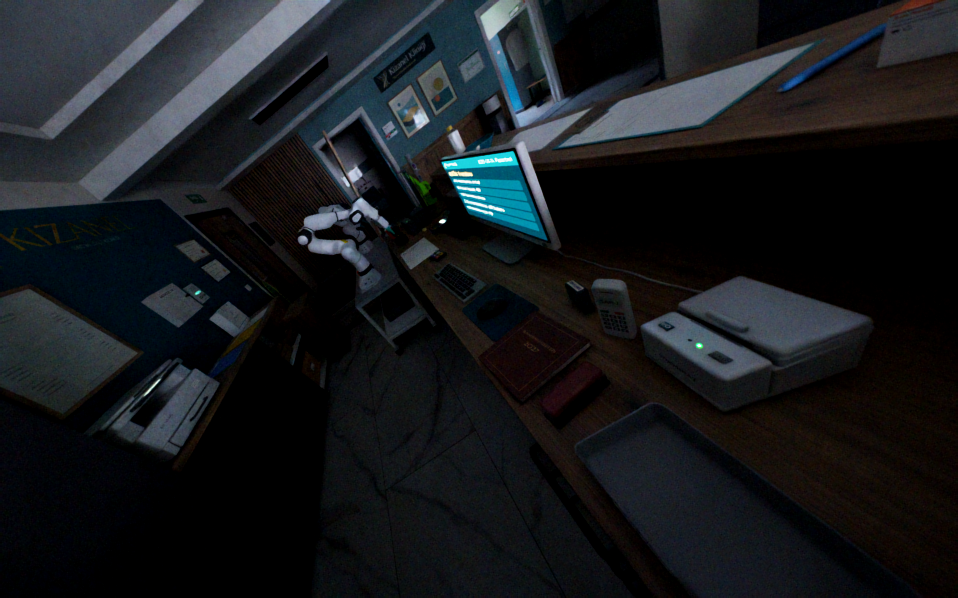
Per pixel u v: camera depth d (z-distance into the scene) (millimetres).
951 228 311
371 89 3934
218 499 978
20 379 1027
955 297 303
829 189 373
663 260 561
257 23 1714
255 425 1317
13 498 626
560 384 454
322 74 3105
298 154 4070
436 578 885
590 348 516
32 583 579
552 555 768
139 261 1859
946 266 324
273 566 990
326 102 3688
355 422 1688
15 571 572
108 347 1348
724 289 369
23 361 1064
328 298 4107
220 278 2511
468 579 837
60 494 686
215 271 2514
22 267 1270
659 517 314
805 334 289
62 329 1236
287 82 2682
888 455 259
